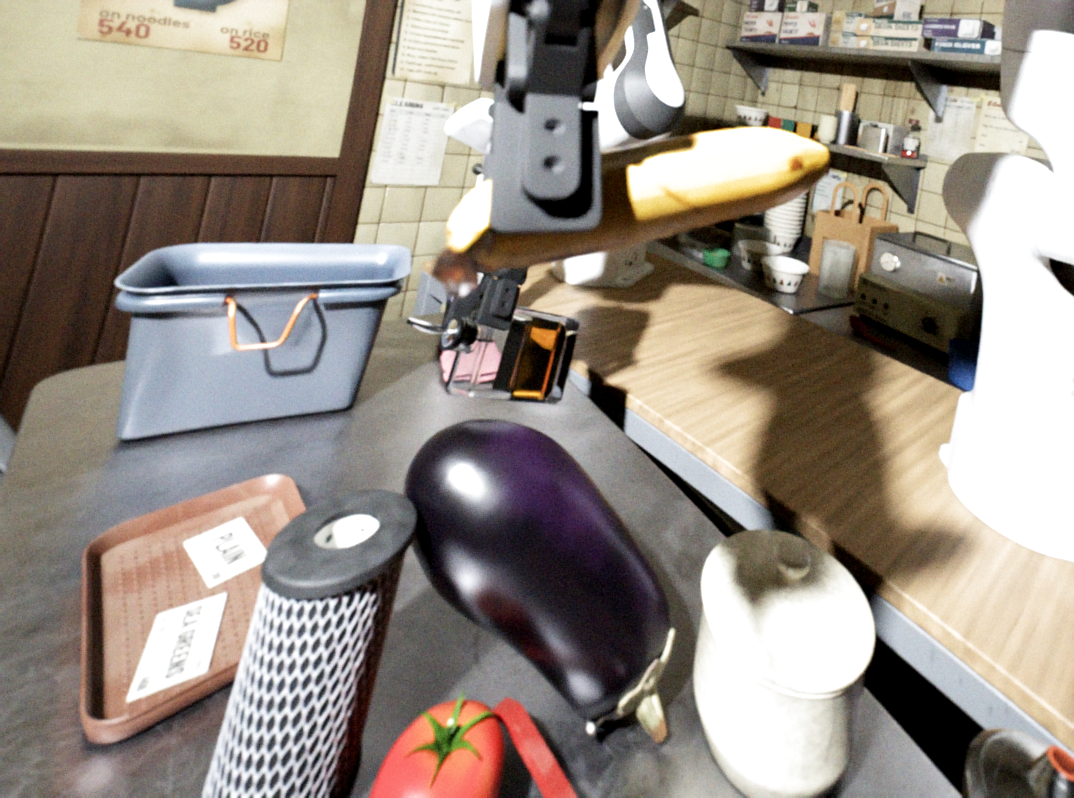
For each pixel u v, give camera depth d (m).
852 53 1.992
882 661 1.417
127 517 0.513
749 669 0.372
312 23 1.585
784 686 0.364
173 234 1.475
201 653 0.414
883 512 0.660
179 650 0.415
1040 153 1.788
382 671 0.415
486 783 0.330
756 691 0.370
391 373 0.741
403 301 1.800
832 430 0.797
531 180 0.178
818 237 2.042
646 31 0.779
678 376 0.866
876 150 1.954
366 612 0.334
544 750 0.359
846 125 2.133
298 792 0.327
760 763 0.368
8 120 1.315
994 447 0.690
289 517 0.515
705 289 1.253
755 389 0.866
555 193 0.180
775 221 2.256
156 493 0.537
